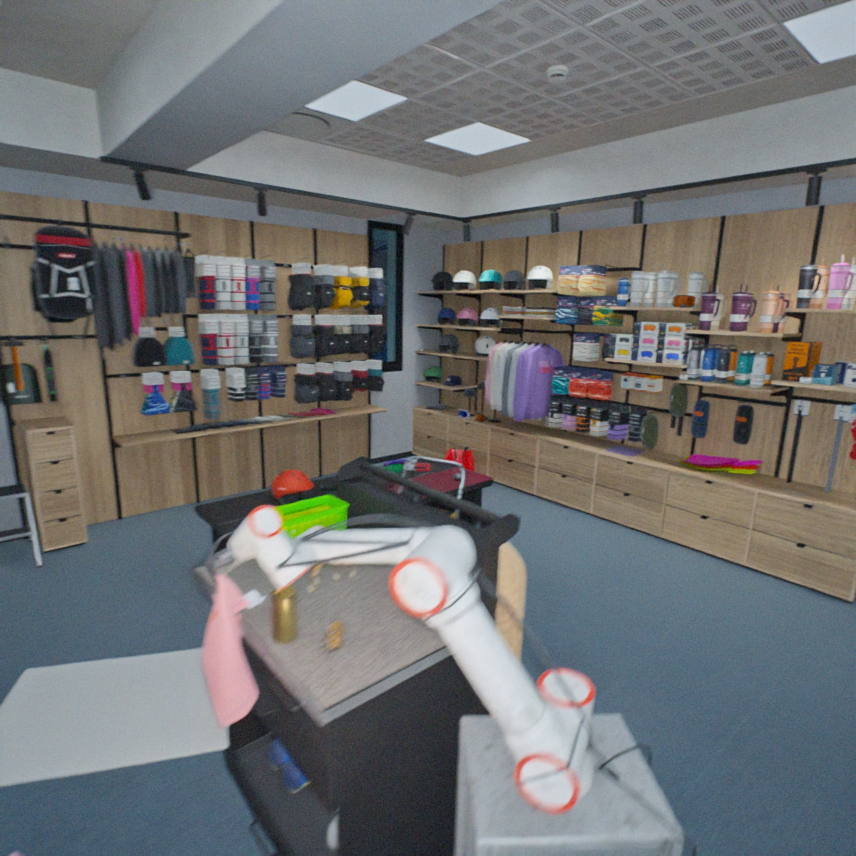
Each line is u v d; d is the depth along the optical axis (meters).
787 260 3.694
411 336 6.134
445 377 6.447
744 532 3.742
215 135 2.828
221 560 1.330
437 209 5.145
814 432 3.703
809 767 2.141
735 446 4.097
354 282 5.268
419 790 1.523
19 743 2.173
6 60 2.882
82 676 2.566
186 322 4.463
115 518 4.394
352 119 3.691
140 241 3.895
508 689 1.013
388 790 1.436
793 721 2.381
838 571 3.355
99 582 3.429
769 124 3.295
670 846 1.069
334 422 5.609
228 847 1.779
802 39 2.490
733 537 3.801
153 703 2.403
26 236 3.705
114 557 3.766
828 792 2.030
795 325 3.707
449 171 5.047
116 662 2.671
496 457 5.426
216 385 4.503
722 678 2.651
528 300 5.382
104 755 2.124
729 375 3.857
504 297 5.609
